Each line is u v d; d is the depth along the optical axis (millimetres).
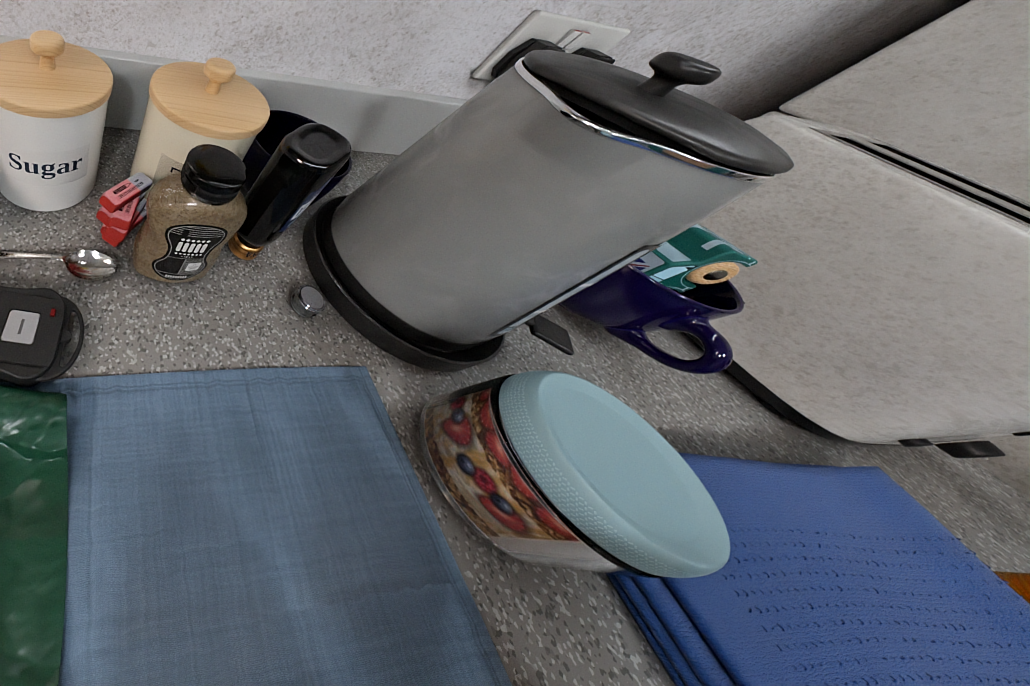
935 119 368
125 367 250
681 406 313
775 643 195
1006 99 340
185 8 359
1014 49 339
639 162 176
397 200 274
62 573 175
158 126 292
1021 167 333
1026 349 239
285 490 216
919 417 272
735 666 183
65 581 174
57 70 276
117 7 353
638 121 181
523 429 189
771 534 233
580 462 176
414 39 406
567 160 190
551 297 232
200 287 306
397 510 220
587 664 190
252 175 360
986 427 259
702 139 167
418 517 220
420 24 393
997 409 250
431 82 454
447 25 397
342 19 381
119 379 243
